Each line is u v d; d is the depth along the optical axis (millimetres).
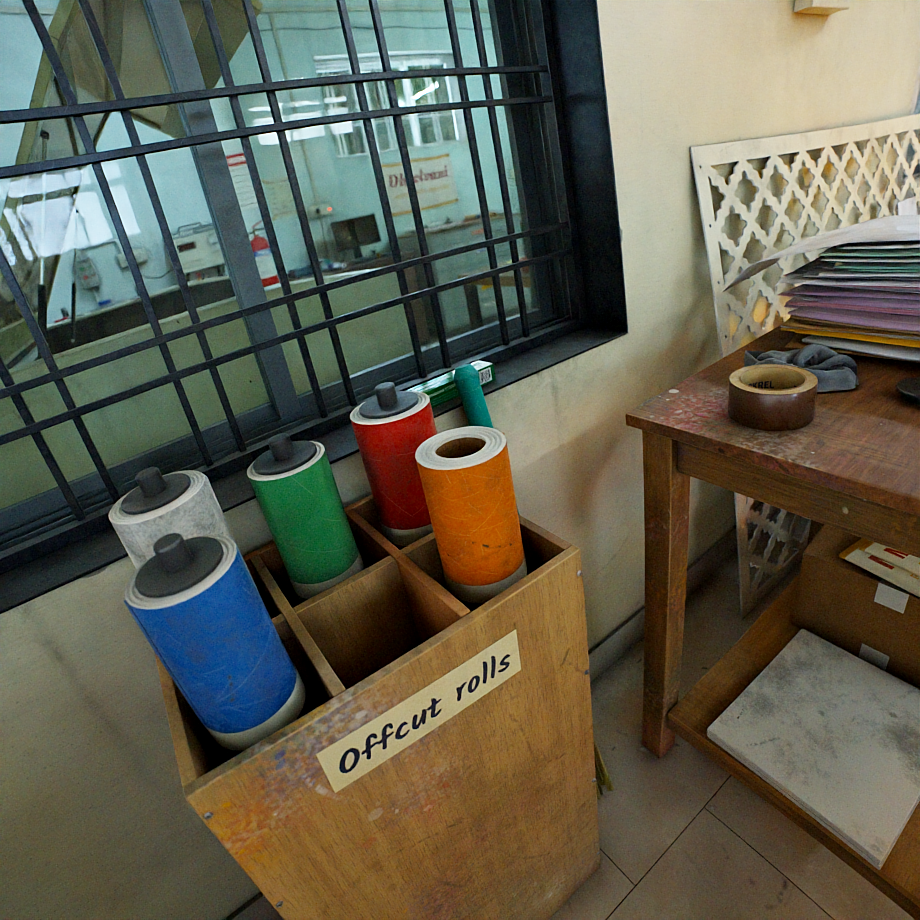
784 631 1048
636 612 1265
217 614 376
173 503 479
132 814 666
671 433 665
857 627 928
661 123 885
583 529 1053
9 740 556
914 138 1455
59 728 585
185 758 394
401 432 592
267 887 432
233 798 387
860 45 1221
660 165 911
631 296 954
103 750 622
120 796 650
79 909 658
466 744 532
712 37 904
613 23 768
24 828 591
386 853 511
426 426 611
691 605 1369
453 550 528
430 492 509
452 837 570
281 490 538
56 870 626
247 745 422
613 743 1069
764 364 662
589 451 998
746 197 1094
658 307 1007
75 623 568
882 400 610
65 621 561
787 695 894
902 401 598
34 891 618
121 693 618
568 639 581
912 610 831
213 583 371
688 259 1025
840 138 1229
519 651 536
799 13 1040
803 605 1018
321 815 445
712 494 1337
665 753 1019
